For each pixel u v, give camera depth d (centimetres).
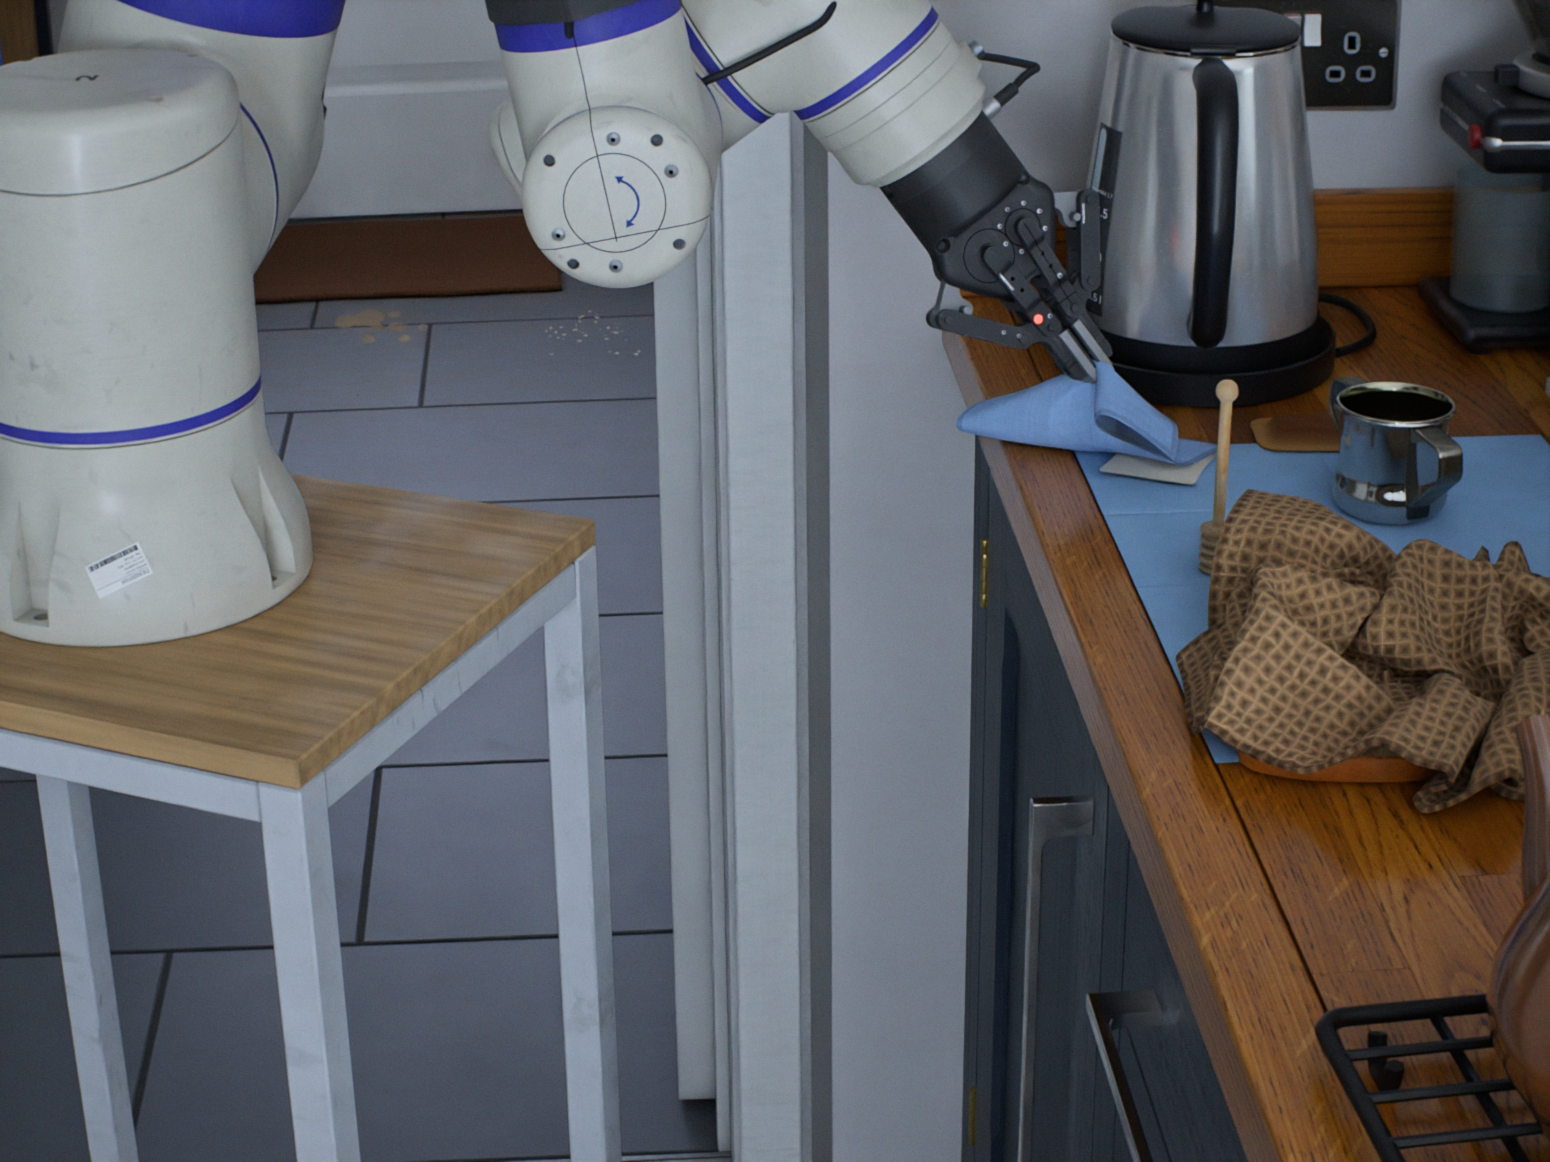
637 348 475.7
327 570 163.1
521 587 161.9
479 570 162.8
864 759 222.2
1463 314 195.2
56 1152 269.1
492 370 467.0
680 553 252.8
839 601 216.7
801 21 161.9
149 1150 269.5
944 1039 232.9
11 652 153.7
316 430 443.4
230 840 325.0
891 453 212.2
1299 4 199.7
